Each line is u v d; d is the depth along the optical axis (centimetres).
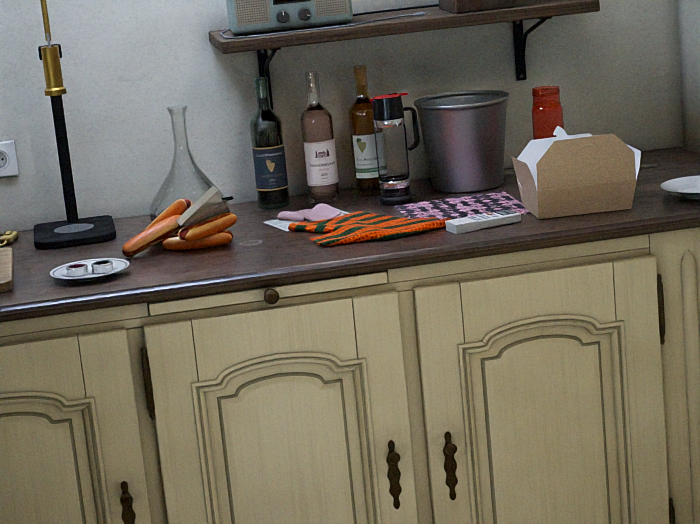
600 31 412.2
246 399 338.1
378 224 362.6
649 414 354.7
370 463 345.2
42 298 327.7
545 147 367.8
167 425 335.8
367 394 341.7
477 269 343.3
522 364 347.4
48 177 395.1
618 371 351.2
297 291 336.4
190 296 332.6
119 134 396.0
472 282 341.2
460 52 406.9
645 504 359.0
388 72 404.7
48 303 326.0
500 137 387.7
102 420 333.1
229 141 401.2
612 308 348.0
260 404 338.8
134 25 391.3
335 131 405.4
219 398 337.5
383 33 375.0
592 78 414.4
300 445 342.3
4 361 327.0
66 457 333.8
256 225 374.6
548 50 410.8
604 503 357.7
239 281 331.6
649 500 358.9
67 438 333.1
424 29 376.5
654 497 359.0
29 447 332.0
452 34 405.6
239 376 337.7
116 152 396.8
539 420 350.8
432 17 376.9
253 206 395.4
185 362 333.7
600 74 414.6
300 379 339.4
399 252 337.5
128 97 394.6
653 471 357.7
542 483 353.9
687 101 416.4
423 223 357.6
